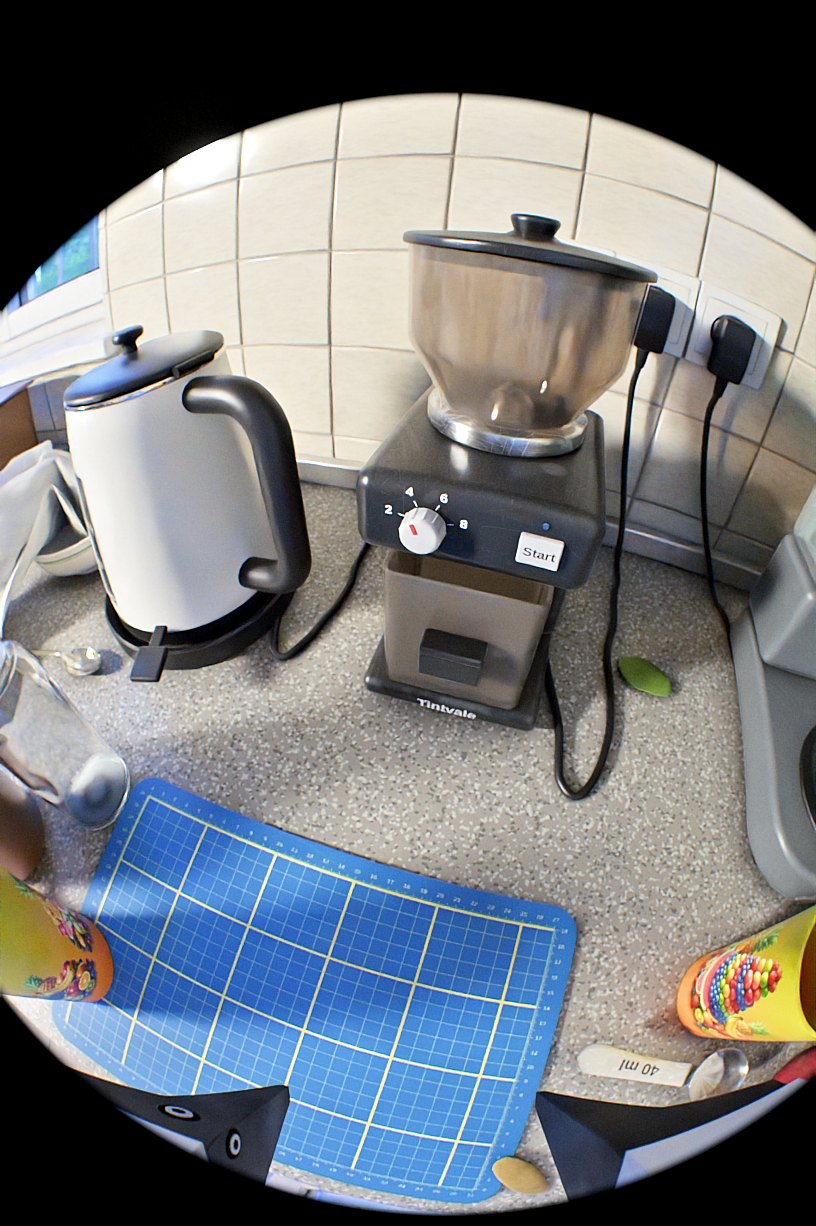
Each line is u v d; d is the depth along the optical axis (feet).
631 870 0.925
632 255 0.865
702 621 1.400
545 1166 0.494
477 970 0.780
